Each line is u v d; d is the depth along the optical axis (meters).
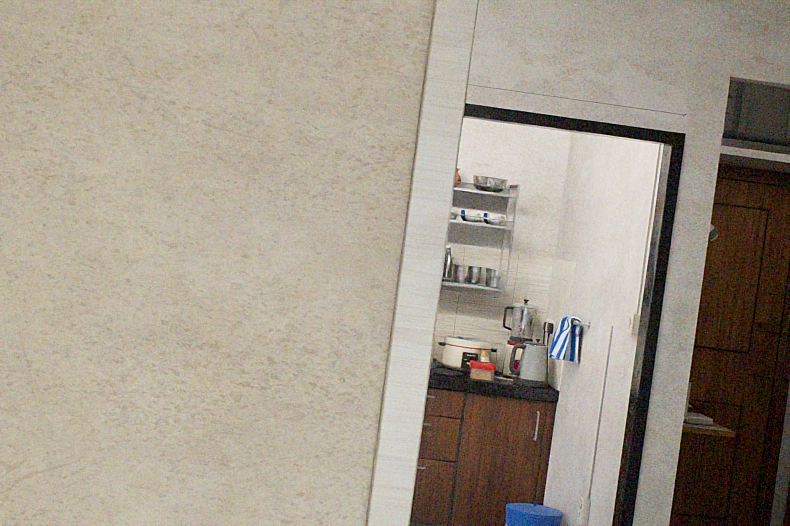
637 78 6.443
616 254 7.499
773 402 9.078
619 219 7.528
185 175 1.909
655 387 6.500
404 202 1.935
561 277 8.639
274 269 1.923
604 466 7.212
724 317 9.040
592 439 7.503
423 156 1.913
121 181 1.902
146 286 1.909
